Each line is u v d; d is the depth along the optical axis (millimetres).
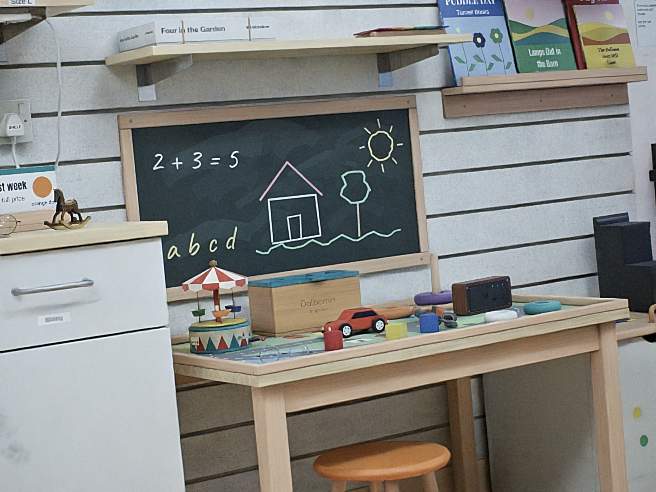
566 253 3777
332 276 3169
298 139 3318
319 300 3153
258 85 3272
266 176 3272
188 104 3189
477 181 3616
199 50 2940
